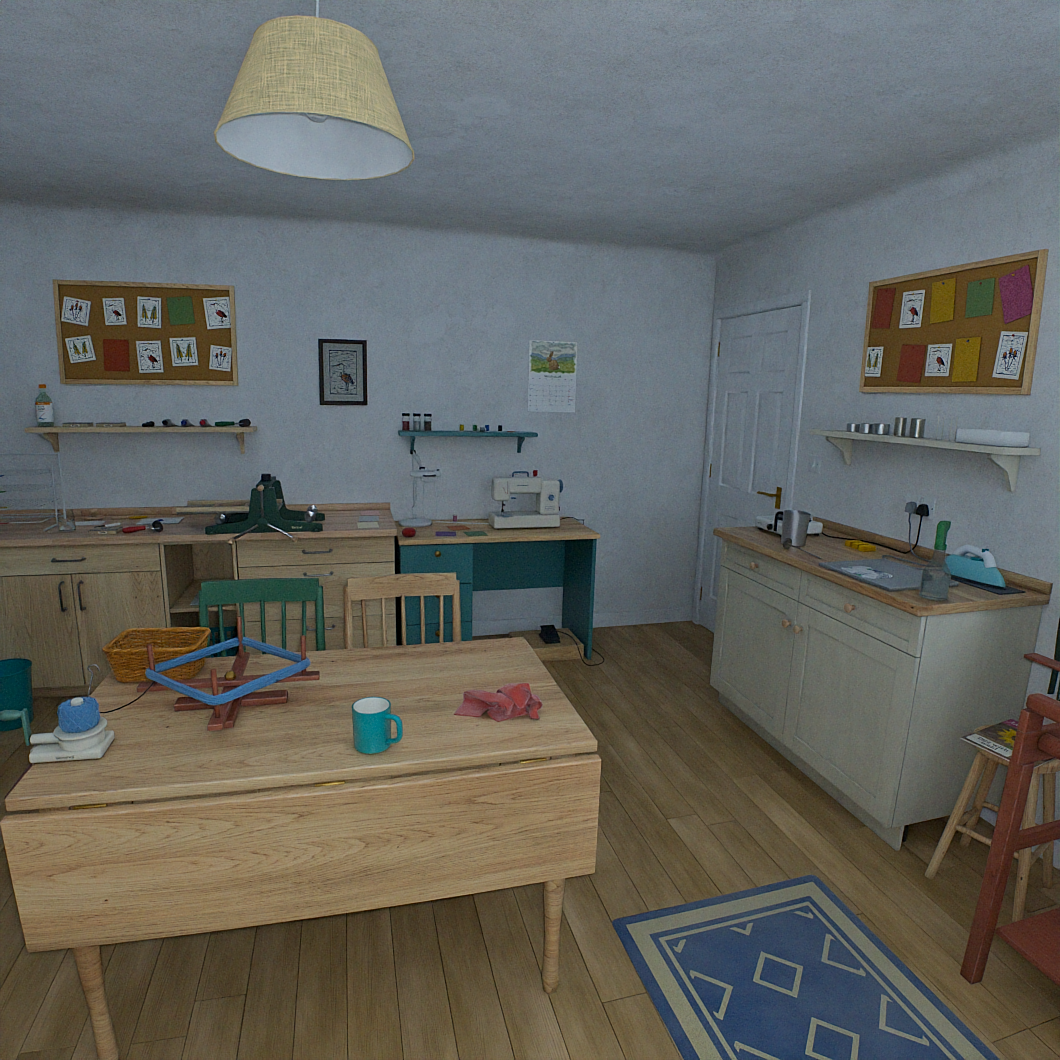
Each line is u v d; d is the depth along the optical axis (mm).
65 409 3340
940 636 2051
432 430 3863
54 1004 1520
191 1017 1521
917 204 2601
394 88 1919
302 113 1519
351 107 1247
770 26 1521
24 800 1178
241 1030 1498
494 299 3810
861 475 2980
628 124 2148
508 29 1584
